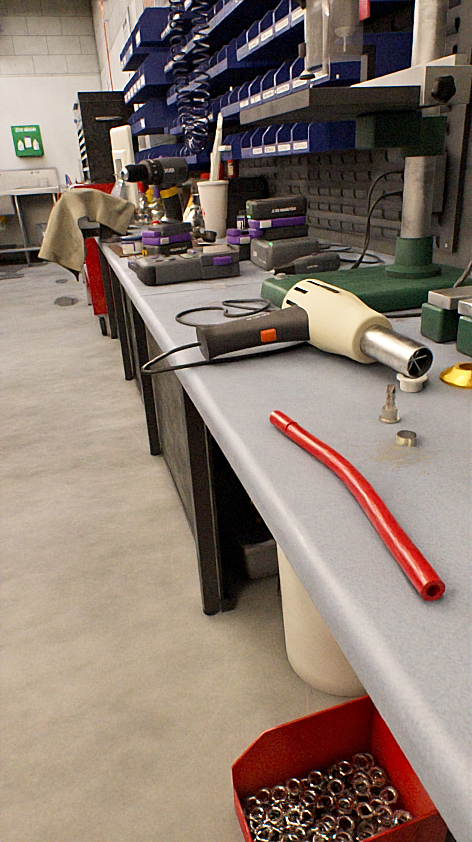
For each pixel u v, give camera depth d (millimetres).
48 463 2262
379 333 614
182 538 1755
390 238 1366
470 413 531
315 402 575
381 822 930
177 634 1394
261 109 861
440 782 232
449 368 614
